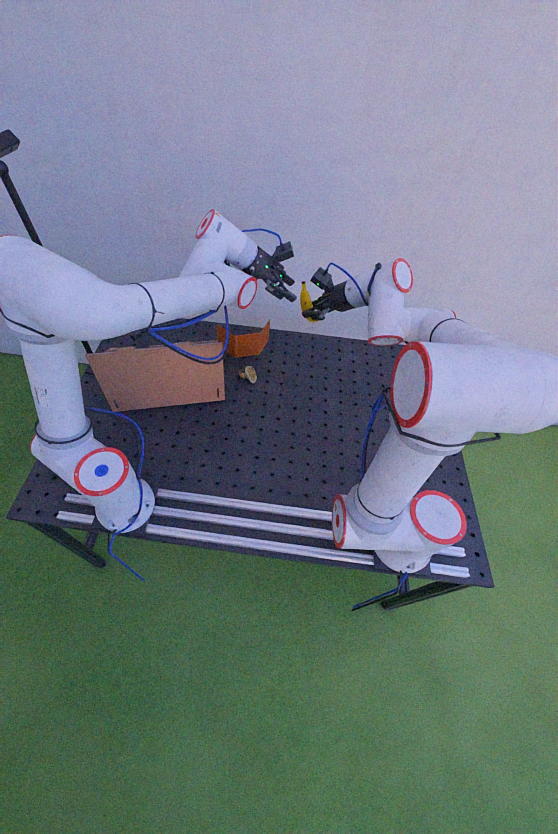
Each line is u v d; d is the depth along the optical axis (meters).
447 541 0.710
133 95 1.077
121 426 1.110
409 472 0.552
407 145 1.087
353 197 1.226
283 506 0.962
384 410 1.192
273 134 1.110
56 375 0.664
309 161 1.156
